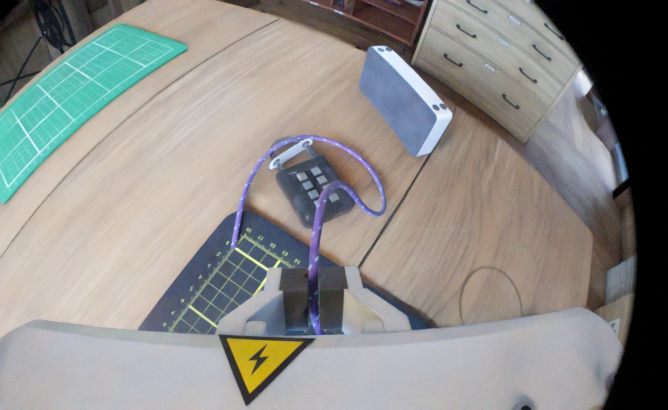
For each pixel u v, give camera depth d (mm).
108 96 284
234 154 259
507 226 247
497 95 1187
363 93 295
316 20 1537
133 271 221
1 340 72
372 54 249
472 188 259
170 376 67
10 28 794
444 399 54
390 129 278
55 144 261
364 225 240
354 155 260
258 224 234
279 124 273
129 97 287
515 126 1239
